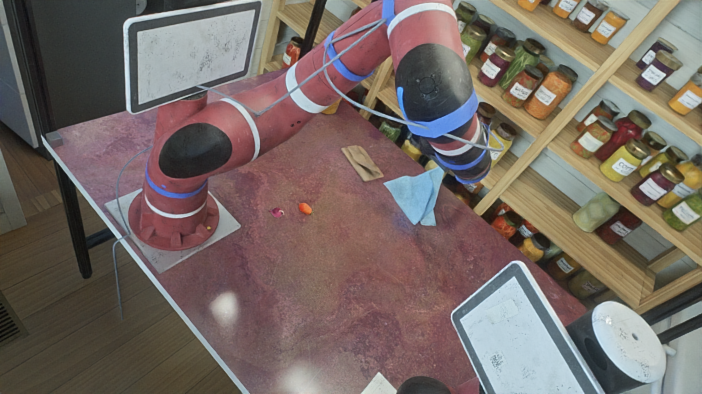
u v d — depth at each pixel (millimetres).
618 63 1091
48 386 1274
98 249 1618
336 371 901
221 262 976
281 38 1993
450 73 529
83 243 1375
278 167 1250
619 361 376
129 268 1613
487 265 1290
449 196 1453
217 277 948
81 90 1717
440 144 631
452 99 531
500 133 1423
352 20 656
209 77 728
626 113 1379
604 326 395
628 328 402
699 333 1225
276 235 1083
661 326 1321
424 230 1294
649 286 1413
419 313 1080
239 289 948
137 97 625
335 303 1012
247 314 915
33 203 1640
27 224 1581
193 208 912
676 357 1140
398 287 1112
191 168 737
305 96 772
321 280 1041
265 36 1888
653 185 1179
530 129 1309
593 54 1170
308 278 1032
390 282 1114
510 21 1489
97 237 1426
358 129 1524
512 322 499
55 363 1321
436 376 977
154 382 1388
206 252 979
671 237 1179
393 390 908
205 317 878
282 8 1791
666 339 1004
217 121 729
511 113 1326
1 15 1279
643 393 1148
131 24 534
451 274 1211
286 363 875
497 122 1677
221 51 708
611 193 1234
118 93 1905
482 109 1466
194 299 895
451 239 1310
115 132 1118
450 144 628
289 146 1330
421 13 559
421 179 1297
